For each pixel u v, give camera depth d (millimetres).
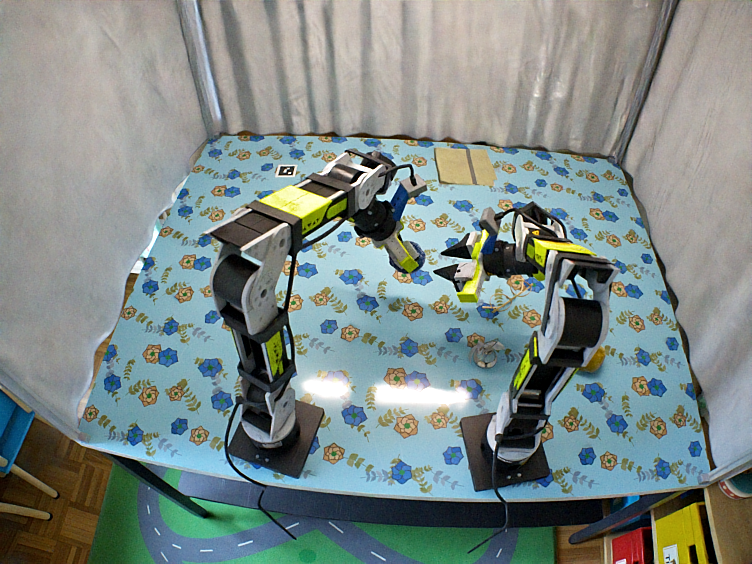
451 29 1141
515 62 1186
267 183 1295
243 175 1319
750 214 734
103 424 843
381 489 789
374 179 723
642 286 1071
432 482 797
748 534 780
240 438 829
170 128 1185
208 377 923
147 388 901
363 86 1312
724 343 806
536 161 1367
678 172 1040
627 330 992
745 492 797
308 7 1114
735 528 790
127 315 1014
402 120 1399
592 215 1224
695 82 921
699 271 948
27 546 1292
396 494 783
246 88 1323
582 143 1371
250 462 813
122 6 865
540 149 1685
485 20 1113
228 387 910
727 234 836
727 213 826
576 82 1218
